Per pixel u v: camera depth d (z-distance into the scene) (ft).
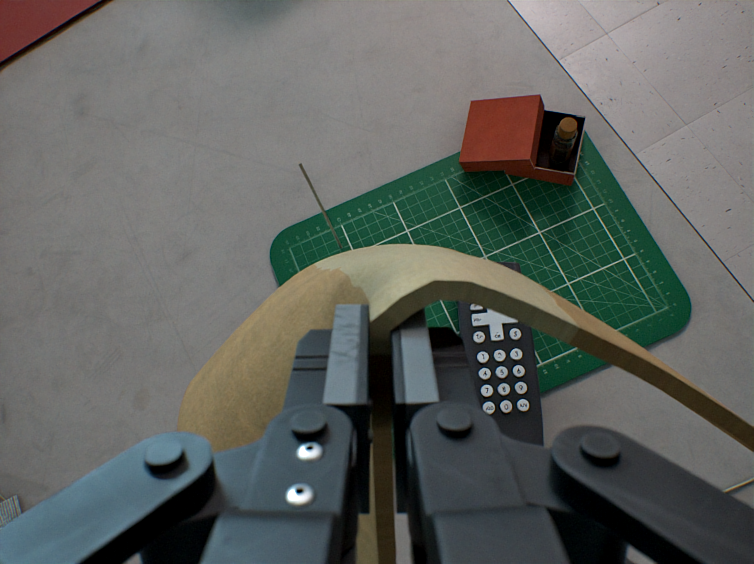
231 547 0.200
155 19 2.120
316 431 0.273
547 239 1.702
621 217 1.695
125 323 1.791
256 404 0.629
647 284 1.631
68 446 1.700
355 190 1.829
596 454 0.255
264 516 0.213
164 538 0.255
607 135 1.784
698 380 1.551
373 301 0.394
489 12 1.961
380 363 0.380
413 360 0.340
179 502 0.249
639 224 1.683
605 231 1.689
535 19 5.082
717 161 4.521
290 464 0.260
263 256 1.801
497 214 1.742
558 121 1.782
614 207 1.706
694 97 4.698
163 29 2.103
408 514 0.302
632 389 1.564
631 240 1.672
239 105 1.971
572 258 1.677
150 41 2.094
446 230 1.746
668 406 1.542
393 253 0.523
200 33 2.078
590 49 4.934
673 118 4.666
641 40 4.902
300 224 1.808
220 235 1.839
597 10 5.036
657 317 1.602
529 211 1.733
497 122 1.734
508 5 1.961
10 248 1.915
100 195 1.933
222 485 0.273
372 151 1.862
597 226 1.696
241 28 2.063
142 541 0.238
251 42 2.040
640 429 1.533
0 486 1.689
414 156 1.839
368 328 0.380
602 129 1.791
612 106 4.759
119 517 0.234
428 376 0.326
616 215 1.699
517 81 1.873
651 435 1.526
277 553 0.198
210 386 0.813
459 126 1.851
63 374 1.766
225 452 0.293
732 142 4.551
